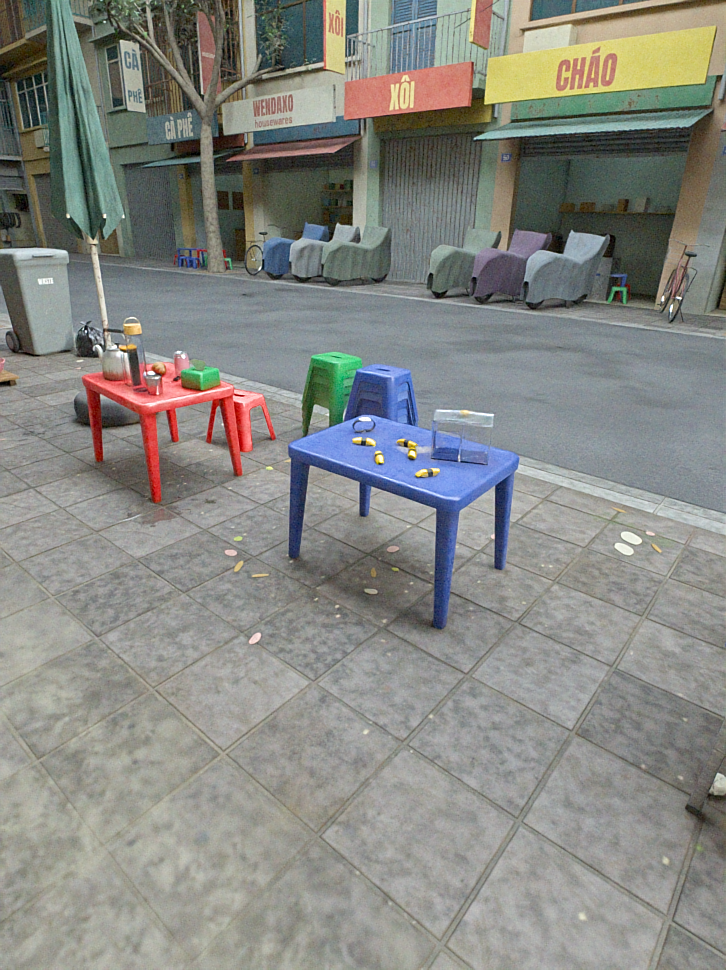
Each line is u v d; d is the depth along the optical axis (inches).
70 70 105.52
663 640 66.38
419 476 65.83
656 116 308.15
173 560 79.73
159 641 64.36
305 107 432.85
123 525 88.56
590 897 40.21
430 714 55.82
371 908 39.39
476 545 85.46
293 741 52.40
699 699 57.93
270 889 40.44
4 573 75.76
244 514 92.79
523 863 42.45
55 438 122.57
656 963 36.46
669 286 330.52
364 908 39.38
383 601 72.36
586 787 48.54
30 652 62.01
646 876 41.61
